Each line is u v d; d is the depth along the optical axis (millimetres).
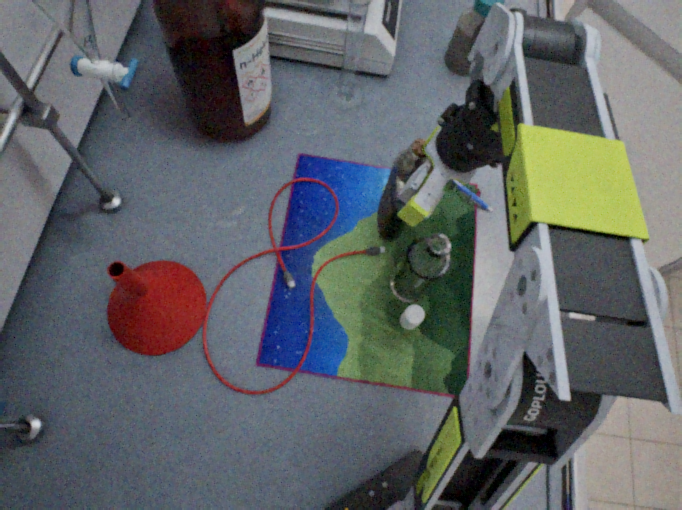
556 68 331
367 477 588
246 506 564
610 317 234
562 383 211
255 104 693
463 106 454
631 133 1221
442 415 623
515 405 261
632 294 241
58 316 628
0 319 566
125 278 503
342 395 622
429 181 480
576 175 275
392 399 625
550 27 339
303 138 764
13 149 540
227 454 584
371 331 654
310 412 611
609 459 1470
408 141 779
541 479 603
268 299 661
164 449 580
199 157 735
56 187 638
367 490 568
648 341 227
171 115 759
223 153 741
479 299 688
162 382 608
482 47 402
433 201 475
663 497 1441
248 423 599
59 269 651
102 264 659
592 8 1100
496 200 752
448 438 340
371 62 791
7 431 518
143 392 602
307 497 574
